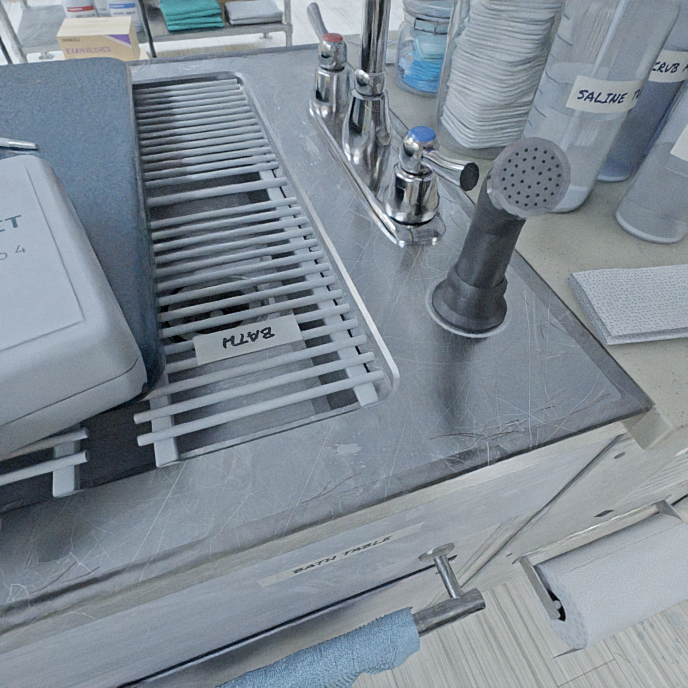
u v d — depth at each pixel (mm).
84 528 231
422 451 263
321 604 473
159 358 278
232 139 487
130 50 1842
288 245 378
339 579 359
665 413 284
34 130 421
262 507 241
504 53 393
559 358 309
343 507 239
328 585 361
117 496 242
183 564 220
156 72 579
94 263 241
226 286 346
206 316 550
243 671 603
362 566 352
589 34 314
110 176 378
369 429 271
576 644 634
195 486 247
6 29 2217
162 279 560
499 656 970
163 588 227
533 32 379
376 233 388
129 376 226
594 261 373
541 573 676
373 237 384
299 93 553
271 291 344
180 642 337
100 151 402
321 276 365
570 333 323
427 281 353
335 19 3465
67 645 253
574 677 951
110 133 422
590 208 420
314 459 258
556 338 320
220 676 568
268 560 261
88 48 1807
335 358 399
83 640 256
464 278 307
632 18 299
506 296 345
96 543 227
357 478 252
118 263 312
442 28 501
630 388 292
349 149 435
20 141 398
